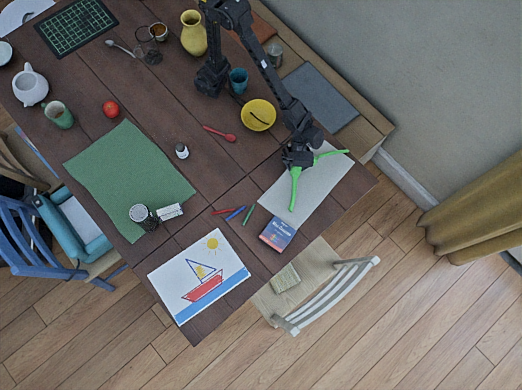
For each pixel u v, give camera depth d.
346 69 2.053
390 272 2.244
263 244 1.522
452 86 1.579
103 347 2.113
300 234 1.535
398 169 2.262
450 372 2.100
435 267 2.255
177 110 1.678
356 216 2.334
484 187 1.643
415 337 2.147
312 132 1.415
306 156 1.409
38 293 2.186
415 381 2.085
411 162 2.148
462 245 1.964
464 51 1.429
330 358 2.112
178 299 1.458
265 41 2.117
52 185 1.892
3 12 1.986
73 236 1.688
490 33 1.306
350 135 1.987
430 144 1.923
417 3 1.450
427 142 1.931
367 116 2.018
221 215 1.552
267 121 1.656
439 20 1.425
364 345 2.132
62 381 2.063
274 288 1.762
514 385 2.085
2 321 2.142
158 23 1.740
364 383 2.079
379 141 1.992
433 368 2.104
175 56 1.753
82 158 1.608
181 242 1.520
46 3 2.004
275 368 2.094
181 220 1.544
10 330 2.131
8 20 1.968
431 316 2.179
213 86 1.637
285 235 1.510
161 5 1.830
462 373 2.099
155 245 1.515
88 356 2.099
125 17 1.809
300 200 1.571
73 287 2.198
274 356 2.111
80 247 1.669
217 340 2.130
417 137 1.966
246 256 1.508
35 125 1.650
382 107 2.027
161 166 1.603
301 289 1.770
